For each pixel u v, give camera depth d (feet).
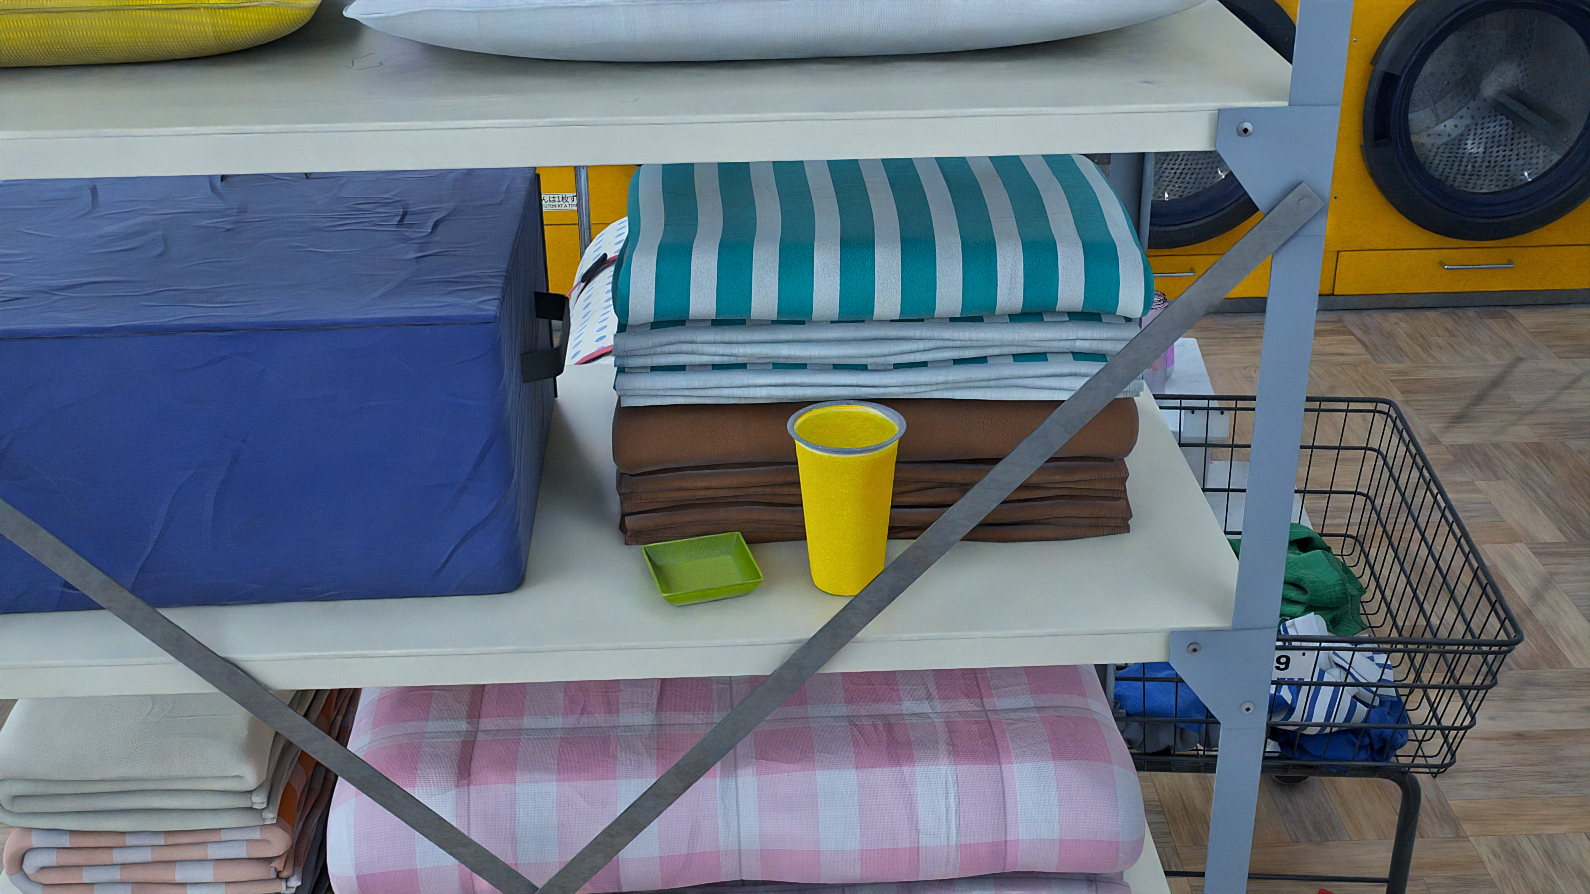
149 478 4.628
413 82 4.312
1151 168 5.916
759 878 5.217
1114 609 4.737
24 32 4.298
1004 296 4.816
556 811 5.104
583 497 5.353
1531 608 11.109
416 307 4.532
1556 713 10.094
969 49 4.450
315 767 5.968
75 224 5.153
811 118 4.030
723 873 5.176
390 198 5.330
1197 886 8.814
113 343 4.460
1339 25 3.969
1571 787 9.484
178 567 4.746
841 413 4.802
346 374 4.531
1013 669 5.586
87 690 4.621
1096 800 5.160
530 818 5.098
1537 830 9.167
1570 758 9.714
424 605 4.803
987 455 5.035
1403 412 13.694
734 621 4.709
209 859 5.467
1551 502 12.354
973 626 4.670
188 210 5.254
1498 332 15.087
